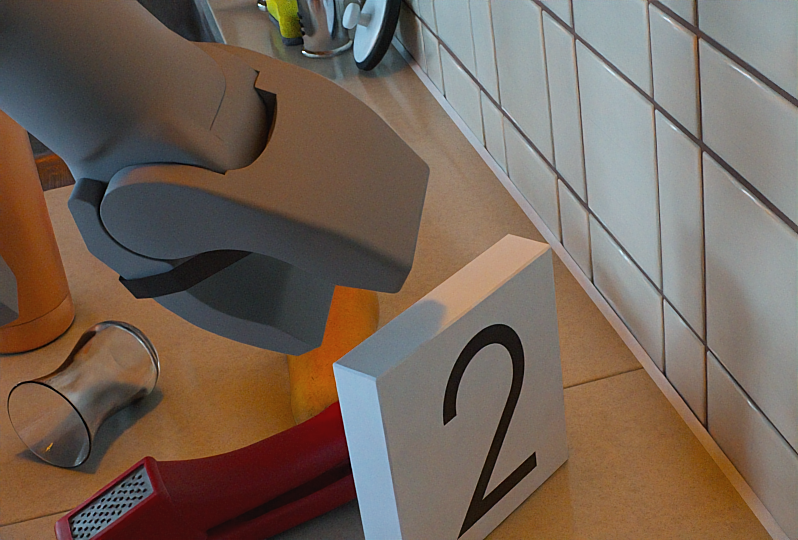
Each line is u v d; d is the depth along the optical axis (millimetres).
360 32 1221
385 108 1142
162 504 644
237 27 1379
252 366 823
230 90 531
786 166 542
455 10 1027
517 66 897
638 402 742
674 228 686
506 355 636
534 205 939
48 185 1710
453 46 1062
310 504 677
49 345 875
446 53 1093
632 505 668
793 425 593
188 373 825
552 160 872
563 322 821
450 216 959
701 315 677
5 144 810
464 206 969
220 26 1389
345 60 1254
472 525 648
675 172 666
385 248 529
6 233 829
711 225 635
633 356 780
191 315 560
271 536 683
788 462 607
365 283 540
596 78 748
